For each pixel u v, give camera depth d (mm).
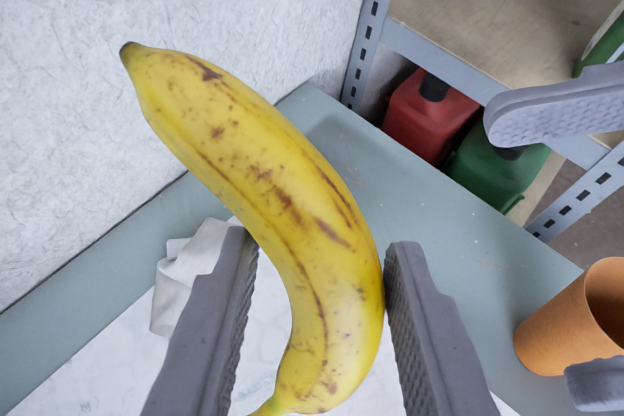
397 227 496
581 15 630
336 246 139
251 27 438
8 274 382
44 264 411
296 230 137
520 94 163
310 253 139
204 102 127
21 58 275
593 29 615
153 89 129
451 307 131
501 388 417
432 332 121
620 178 508
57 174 356
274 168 131
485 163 749
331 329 152
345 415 388
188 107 128
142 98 132
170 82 128
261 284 441
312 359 161
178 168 490
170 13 346
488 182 756
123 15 313
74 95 322
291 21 487
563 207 586
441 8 599
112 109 360
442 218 509
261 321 422
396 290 150
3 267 372
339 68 668
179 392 96
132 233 454
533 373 428
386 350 422
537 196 978
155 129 136
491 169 749
